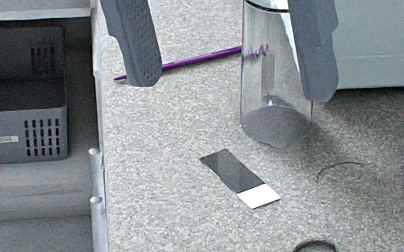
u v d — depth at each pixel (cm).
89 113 240.8
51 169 223.6
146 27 63.7
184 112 93.8
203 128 91.8
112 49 102.9
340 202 83.2
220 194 84.2
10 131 220.7
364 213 82.1
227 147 89.4
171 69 99.8
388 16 91.2
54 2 202.3
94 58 158.1
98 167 102.9
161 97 95.8
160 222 81.4
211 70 99.6
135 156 88.5
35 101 244.6
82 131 235.0
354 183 85.2
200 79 98.3
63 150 225.0
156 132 91.3
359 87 94.8
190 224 81.2
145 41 63.6
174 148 89.4
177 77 98.6
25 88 249.2
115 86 97.4
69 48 264.8
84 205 228.7
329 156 88.2
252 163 87.5
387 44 92.6
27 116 219.0
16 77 251.9
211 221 81.5
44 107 242.5
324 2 56.4
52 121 220.3
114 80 98.3
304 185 85.0
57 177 221.3
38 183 219.7
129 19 62.1
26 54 249.3
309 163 87.4
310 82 58.1
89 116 239.8
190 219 81.7
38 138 222.4
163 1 110.9
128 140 90.4
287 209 82.6
